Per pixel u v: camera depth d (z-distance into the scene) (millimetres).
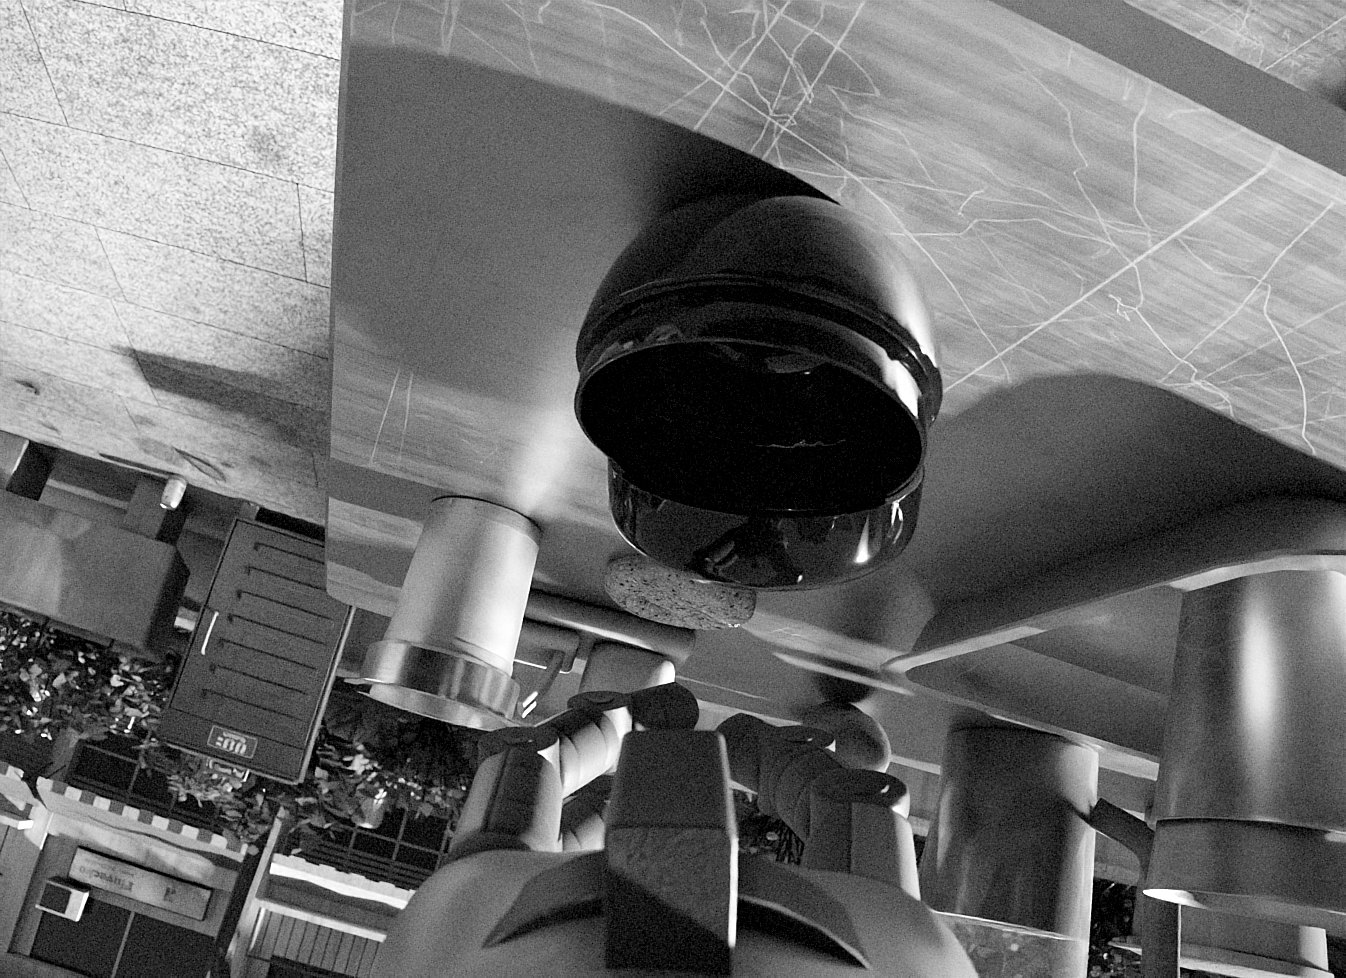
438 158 206
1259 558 209
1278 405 196
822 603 415
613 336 183
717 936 95
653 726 222
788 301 164
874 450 211
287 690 3024
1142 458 234
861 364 162
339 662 3455
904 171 171
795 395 234
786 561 202
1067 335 199
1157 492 248
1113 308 186
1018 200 168
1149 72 138
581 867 116
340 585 636
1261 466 220
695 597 406
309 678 3051
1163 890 267
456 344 285
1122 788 616
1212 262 164
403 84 186
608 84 172
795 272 163
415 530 474
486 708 377
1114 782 604
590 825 209
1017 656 398
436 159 207
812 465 226
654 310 175
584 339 200
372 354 306
